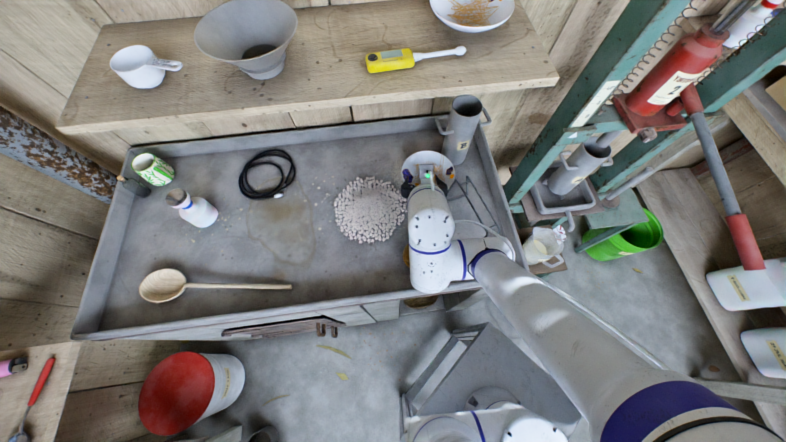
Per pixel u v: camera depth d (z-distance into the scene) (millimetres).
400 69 586
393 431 1388
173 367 1222
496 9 620
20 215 906
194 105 547
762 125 1065
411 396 1329
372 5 676
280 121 991
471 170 1005
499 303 480
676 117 718
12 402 633
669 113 718
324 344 1546
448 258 645
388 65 568
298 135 1018
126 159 955
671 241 1545
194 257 876
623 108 733
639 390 229
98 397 1070
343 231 911
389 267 863
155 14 647
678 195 1661
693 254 1515
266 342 1550
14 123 713
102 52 609
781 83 1035
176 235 905
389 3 679
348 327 1582
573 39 851
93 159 1034
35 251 934
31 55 689
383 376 1484
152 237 902
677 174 1720
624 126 764
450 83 570
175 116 538
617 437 222
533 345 370
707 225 1583
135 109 542
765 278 1223
